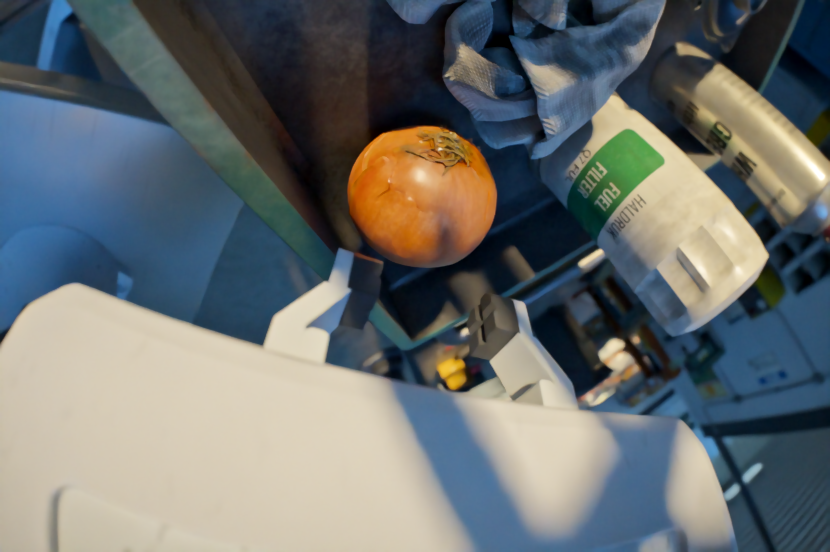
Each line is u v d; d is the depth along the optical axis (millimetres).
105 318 54
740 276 144
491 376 7175
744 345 2446
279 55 124
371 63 146
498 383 2214
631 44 133
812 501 2761
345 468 56
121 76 443
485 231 168
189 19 87
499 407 78
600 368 3992
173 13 73
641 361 4022
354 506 52
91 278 264
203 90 77
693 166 178
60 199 224
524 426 76
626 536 62
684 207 166
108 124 209
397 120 181
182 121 76
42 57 372
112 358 50
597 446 78
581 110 159
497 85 141
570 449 75
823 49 637
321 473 54
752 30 189
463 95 145
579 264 370
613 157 193
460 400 76
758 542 3092
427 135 151
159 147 252
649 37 131
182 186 295
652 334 3532
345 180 199
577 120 163
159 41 58
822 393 1570
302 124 157
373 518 51
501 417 76
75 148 203
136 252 320
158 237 323
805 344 1704
